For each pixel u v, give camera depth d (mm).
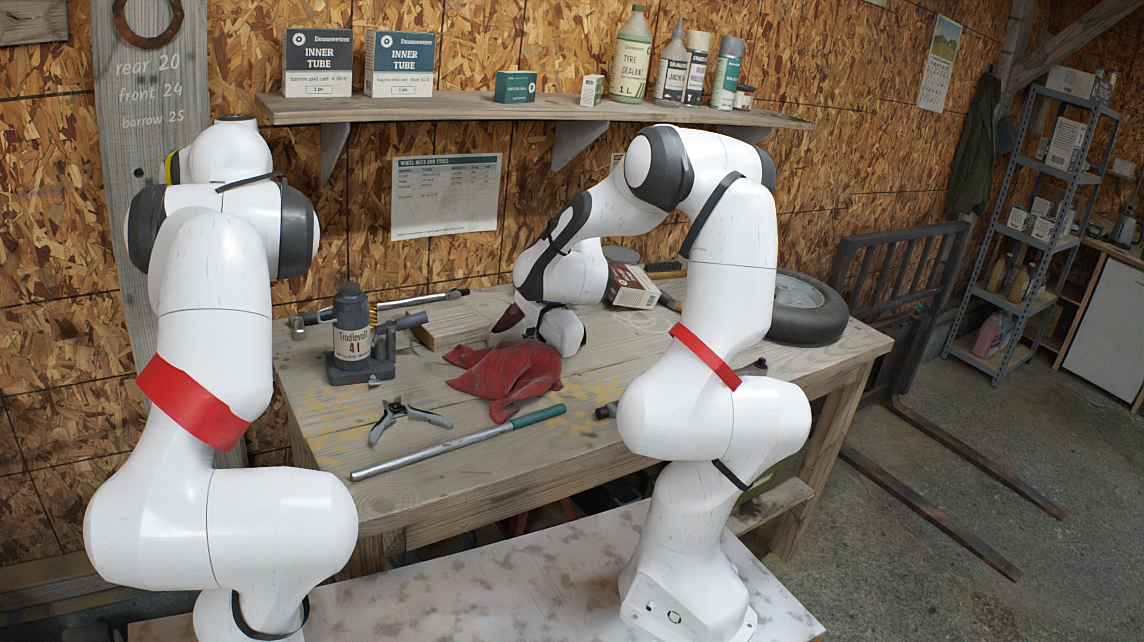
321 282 1423
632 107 1479
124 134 1003
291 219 658
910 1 2219
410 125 1384
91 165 1035
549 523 1668
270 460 1535
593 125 1467
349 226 1405
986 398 3255
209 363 511
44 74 918
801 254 2478
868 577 2007
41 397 1134
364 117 1084
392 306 1476
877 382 2962
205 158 662
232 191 640
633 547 1020
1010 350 3272
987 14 2615
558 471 1084
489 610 871
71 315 1117
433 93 1325
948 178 3009
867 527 2241
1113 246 3404
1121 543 2187
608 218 984
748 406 756
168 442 485
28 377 1103
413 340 1371
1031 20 2804
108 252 1118
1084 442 2918
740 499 1772
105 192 1033
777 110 2039
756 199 734
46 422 1158
